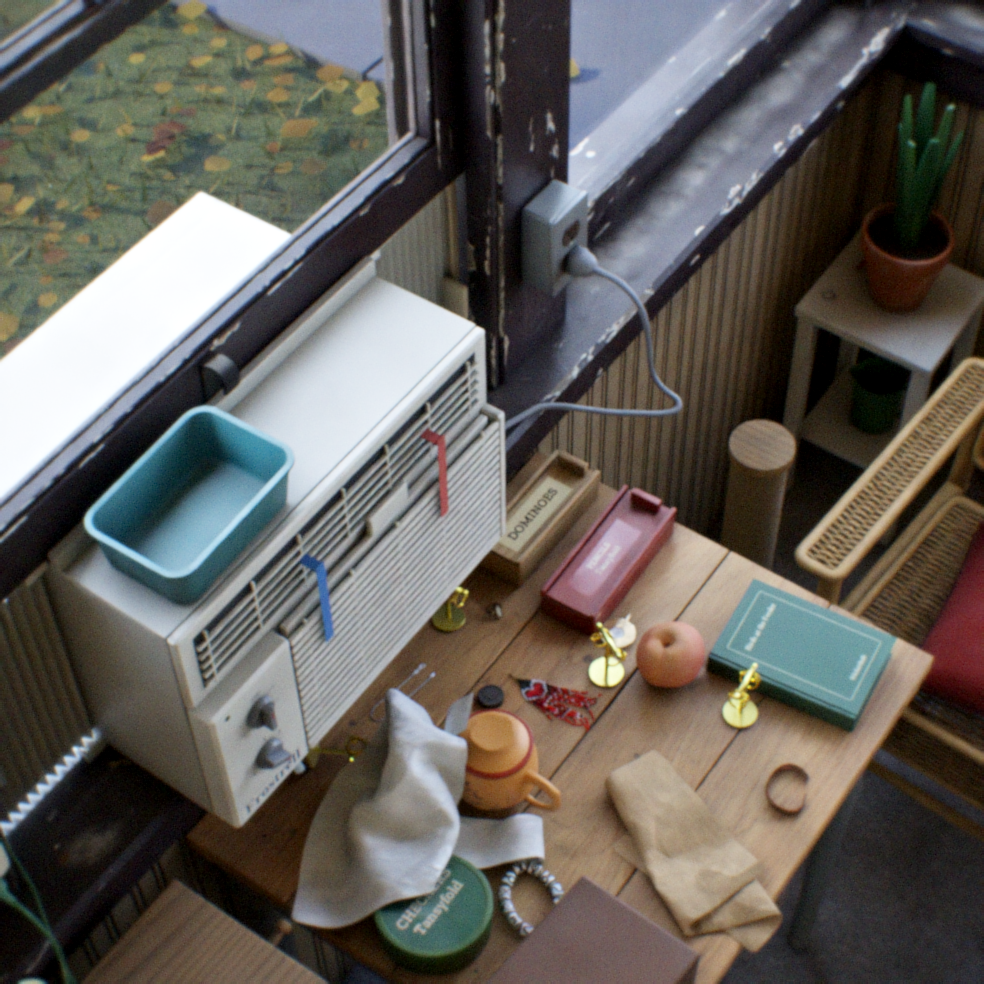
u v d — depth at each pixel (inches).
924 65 110.23
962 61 107.82
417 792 77.46
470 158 77.14
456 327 72.81
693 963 72.85
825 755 82.36
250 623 67.14
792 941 106.94
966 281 117.87
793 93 101.78
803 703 83.36
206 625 64.47
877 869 110.76
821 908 109.18
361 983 106.65
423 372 71.28
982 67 105.63
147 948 72.43
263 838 80.16
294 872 79.05
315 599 69.69
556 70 77.45
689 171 97.41
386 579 73.26
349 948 76.91
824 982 105.98
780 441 107.58
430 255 80.35
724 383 116.04
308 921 76.49
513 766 78.15
